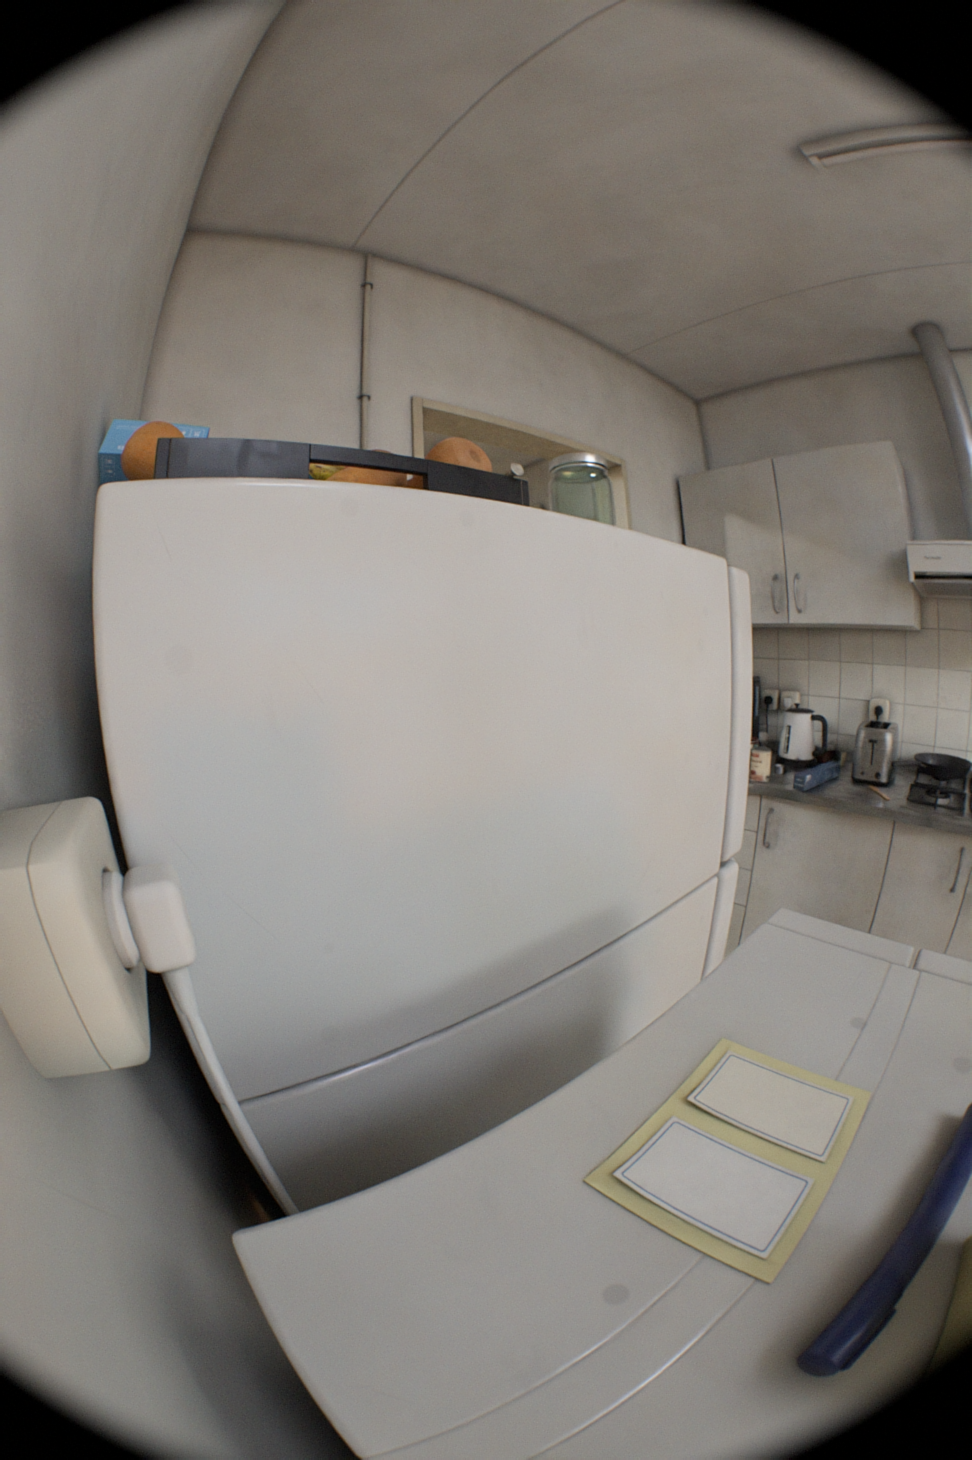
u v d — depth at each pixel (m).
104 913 0.126
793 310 1.024
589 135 0.485
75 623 0.311
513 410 1.330
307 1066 0.253
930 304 0.639
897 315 0.793
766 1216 0.091
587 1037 0.410
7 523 0.139
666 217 0.749
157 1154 0.167
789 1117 0.132
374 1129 0.285
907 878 1.068
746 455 1.798
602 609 0.347
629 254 0.951
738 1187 0.108
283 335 0.914
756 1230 0.086
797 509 1.416
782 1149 0.118
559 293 1.204
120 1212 0.088
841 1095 0.132
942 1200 0.051
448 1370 0.054
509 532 0.293
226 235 0.734
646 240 0.870
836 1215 0.078
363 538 0.242
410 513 0.255
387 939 0.277
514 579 0.299
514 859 0.325
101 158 0.062
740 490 1.590
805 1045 0.171
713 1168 0.120
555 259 1.019
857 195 0.377
